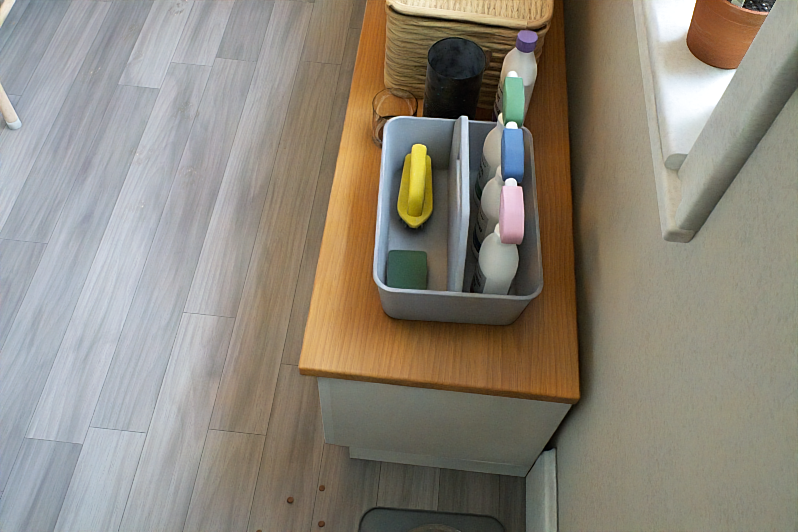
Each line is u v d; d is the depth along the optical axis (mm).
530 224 1184
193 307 1701
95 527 1427
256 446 1528
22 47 2149
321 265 1236
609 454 1024
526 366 1150
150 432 1535
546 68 1525
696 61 897
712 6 827
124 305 1696
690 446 751
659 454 835
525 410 1217
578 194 1394
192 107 2047
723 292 712
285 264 1776
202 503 1460
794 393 566
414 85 1427
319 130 2020
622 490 952
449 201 1279
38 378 1589
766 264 632
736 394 662
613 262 1106
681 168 823
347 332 1169
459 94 1245
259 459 1513
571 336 1182
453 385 1130
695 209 760
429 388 1148
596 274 1198
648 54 944
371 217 1296
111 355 1626
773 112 638
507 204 992
